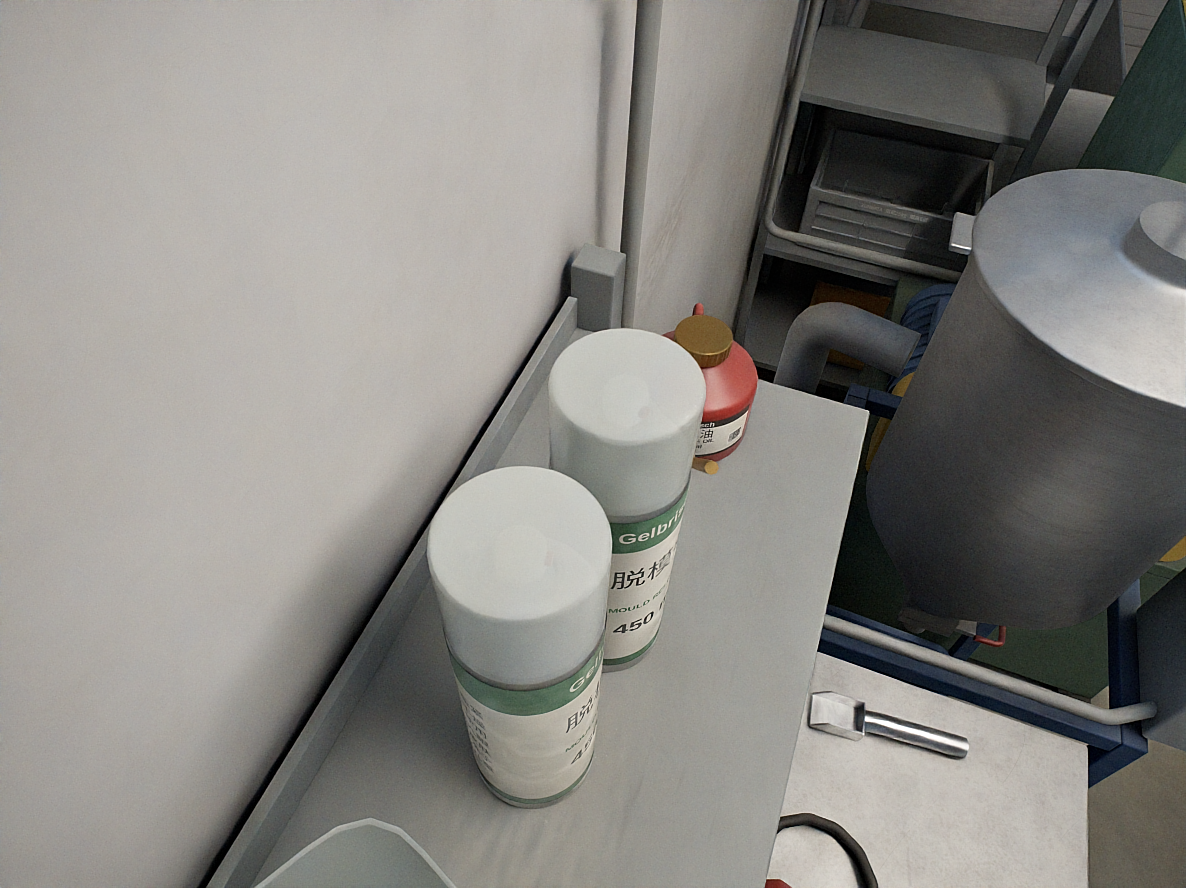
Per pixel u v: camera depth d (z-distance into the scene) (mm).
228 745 376
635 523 356
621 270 631
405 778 438
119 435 257
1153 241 736
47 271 216
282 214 300
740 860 417
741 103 1229
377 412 417
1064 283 757
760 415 609
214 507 313
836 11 1925
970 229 825
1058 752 908
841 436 599
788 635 497
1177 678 924
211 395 292
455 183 423
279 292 312
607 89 611
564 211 601
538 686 306
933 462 922
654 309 1060
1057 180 875
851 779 883
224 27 248
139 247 242
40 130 203
